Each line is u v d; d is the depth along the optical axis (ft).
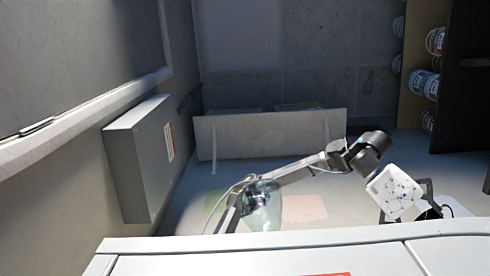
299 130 5.708
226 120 5.628
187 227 3.929
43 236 1.792
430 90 5.494
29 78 1.758
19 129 1.663
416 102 6.791
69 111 2.152
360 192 4.494
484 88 5.127
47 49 1.928
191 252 1.370
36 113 1.801
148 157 2.949
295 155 5.891
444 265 1.183
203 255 1.347
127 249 1.394
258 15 7.197
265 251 1.351
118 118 2.917
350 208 4.119
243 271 1.243
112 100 2.784
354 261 1.253
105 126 2.679
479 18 4.725
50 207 1.868
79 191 2.220
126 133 2.617
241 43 7.421
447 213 3.812
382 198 2.197
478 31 4.792
